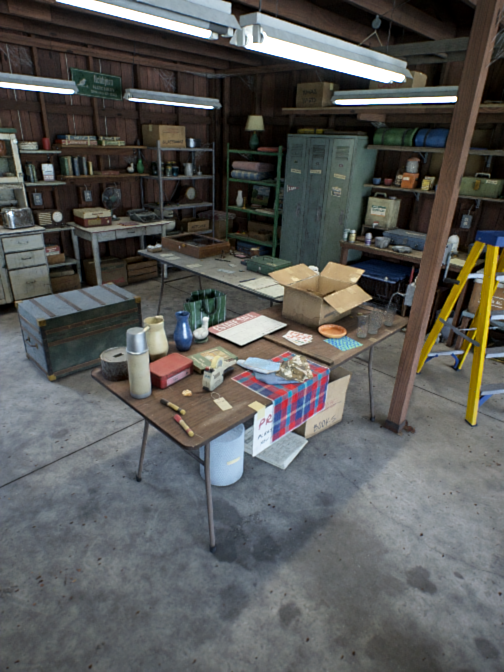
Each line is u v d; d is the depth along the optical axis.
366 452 2.663
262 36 1.581
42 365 3.303
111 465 2.471
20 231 4.202
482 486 2.434
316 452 2.645
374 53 2.116
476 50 1.949
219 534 2.070
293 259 5.314
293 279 2.706
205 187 6.572
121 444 2.641
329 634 1.669
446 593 1.842
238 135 6.073
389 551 2.021
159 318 2.061
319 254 5.022
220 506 2.228
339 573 1.907
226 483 2.352
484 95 3.908
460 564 1.973
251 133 5.901
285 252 5.371
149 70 5.351
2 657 1.552
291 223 5.176
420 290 2.457
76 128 4.951
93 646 1.597
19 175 4.319
